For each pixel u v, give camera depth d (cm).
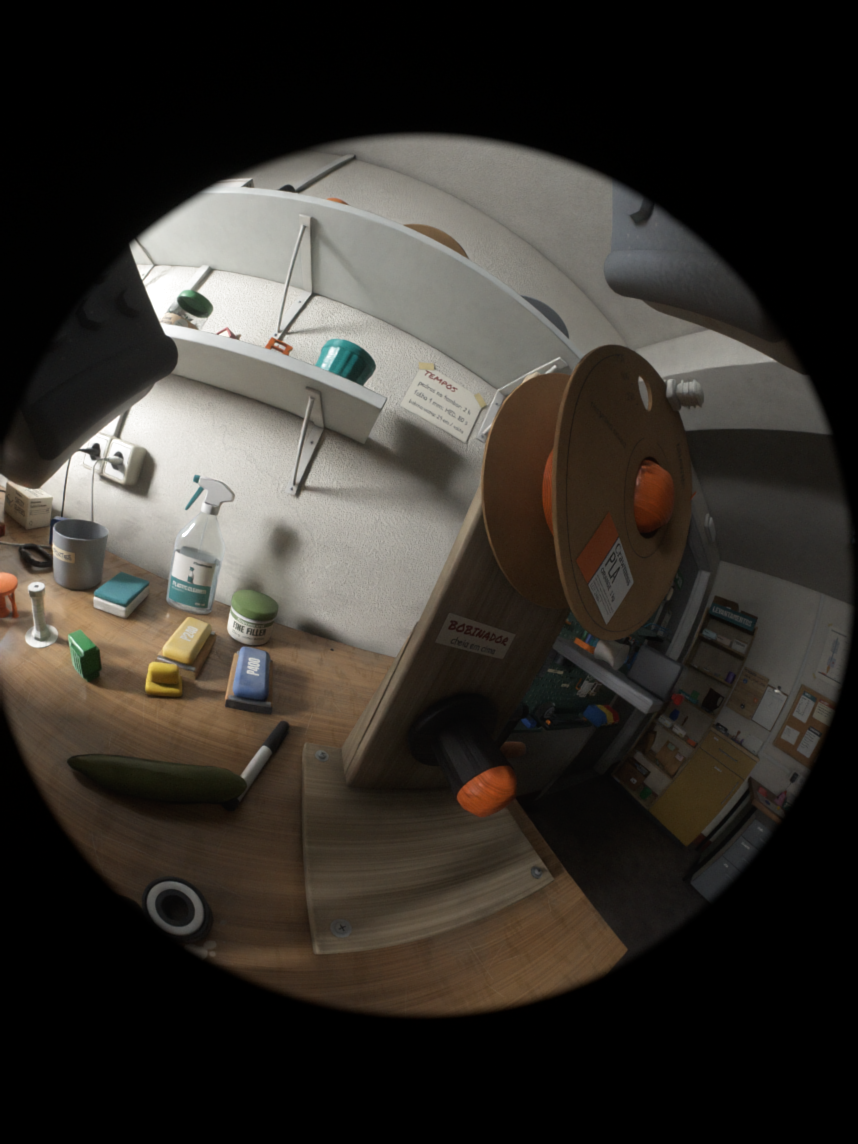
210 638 33.1
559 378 15.5
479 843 19.5
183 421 36.0
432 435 53.4
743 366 24.6
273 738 23.9
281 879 10.9
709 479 94.1
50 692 8.6
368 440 49.8
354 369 31.6
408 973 5.6
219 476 42.2
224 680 29.1
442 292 30.2
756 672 96.0
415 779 24.5
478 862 17.0
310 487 48.9
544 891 14.5
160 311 23.8
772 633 91.6
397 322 41.8
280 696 32.5
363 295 35.1
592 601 13.0
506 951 7.8
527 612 22.3
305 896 10.3
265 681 29.7
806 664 54.8
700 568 146.2
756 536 91.3
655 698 15.4
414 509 56.7
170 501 39.5
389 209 29.7
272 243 20.5
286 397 34.7
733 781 67.9
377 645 62.5
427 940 8.9
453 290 29.1
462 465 57.2
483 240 39.1
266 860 11.9
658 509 11.8
